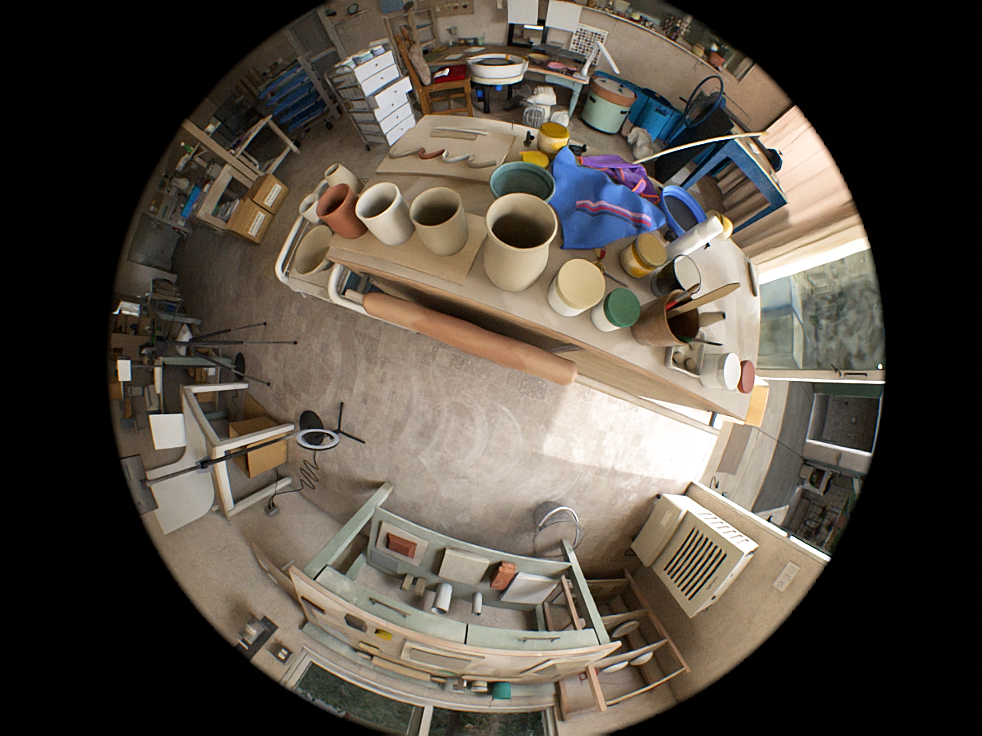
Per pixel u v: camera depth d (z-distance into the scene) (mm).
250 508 712
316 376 1223
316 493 1198
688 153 803
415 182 386
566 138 322
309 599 321
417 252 369
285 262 1249
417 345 1228
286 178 1283
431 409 1218
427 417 1216
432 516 1198
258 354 1229
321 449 866
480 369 1223
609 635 654
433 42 785
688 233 266
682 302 289
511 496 1202
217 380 1073
